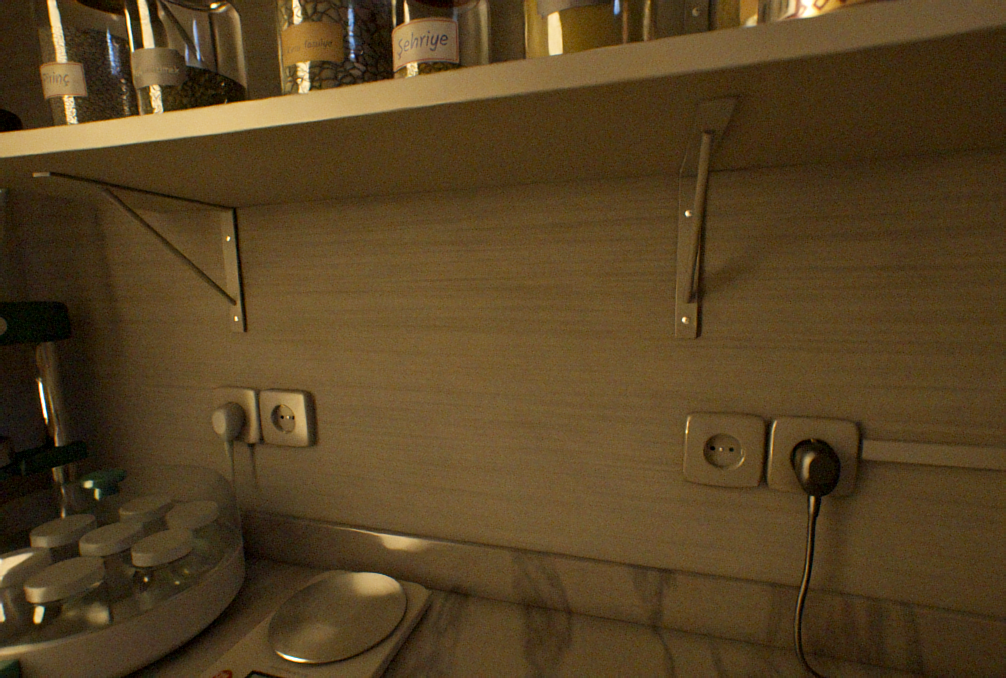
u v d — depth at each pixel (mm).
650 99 289
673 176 486
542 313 544
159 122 353
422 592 579
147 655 483
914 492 467
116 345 736
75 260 733
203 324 683
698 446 504
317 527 661
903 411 459
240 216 639
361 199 586
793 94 284
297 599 558
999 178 415
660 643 521
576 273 527
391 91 300
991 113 326
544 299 541
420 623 559
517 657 504
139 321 716
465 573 606
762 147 391
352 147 378
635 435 535
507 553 585
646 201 496
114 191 511
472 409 585
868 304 455
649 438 531
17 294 759
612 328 525
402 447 620
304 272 623
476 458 593
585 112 309
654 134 355
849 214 449
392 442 624
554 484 570
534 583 581
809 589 501
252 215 633
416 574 627
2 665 428
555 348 546
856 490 481
